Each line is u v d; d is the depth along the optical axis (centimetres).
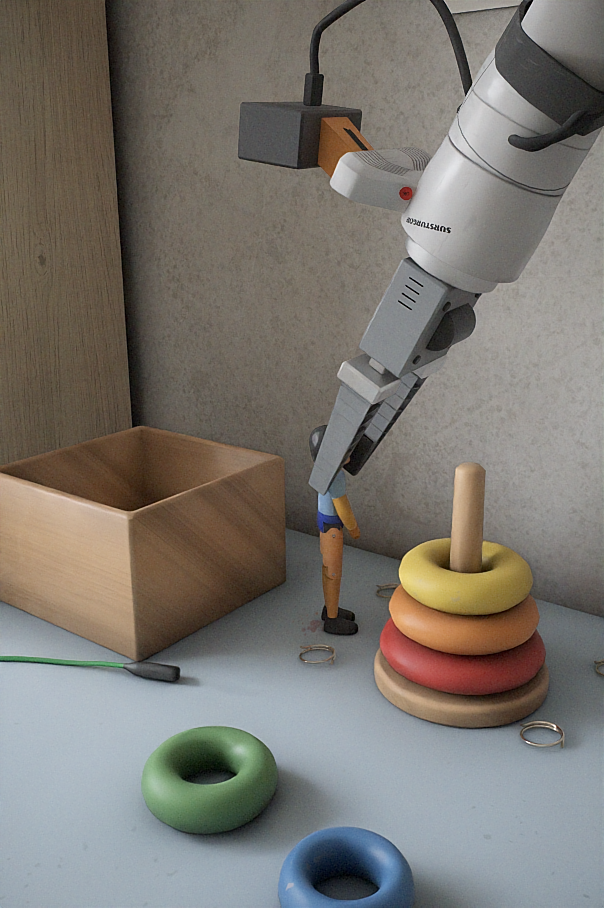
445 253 47.8
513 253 47.7
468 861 42.6
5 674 58.9
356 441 56.5
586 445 65.8
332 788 47.7
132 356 93.5
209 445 72.8
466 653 52.5
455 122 46.9
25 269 79.6
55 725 53.4
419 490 75.7
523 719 53.7
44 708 55.1
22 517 64.4
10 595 67.9
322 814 45.8
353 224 73.4
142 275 89.8
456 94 65.5
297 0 71.6
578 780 48.2
